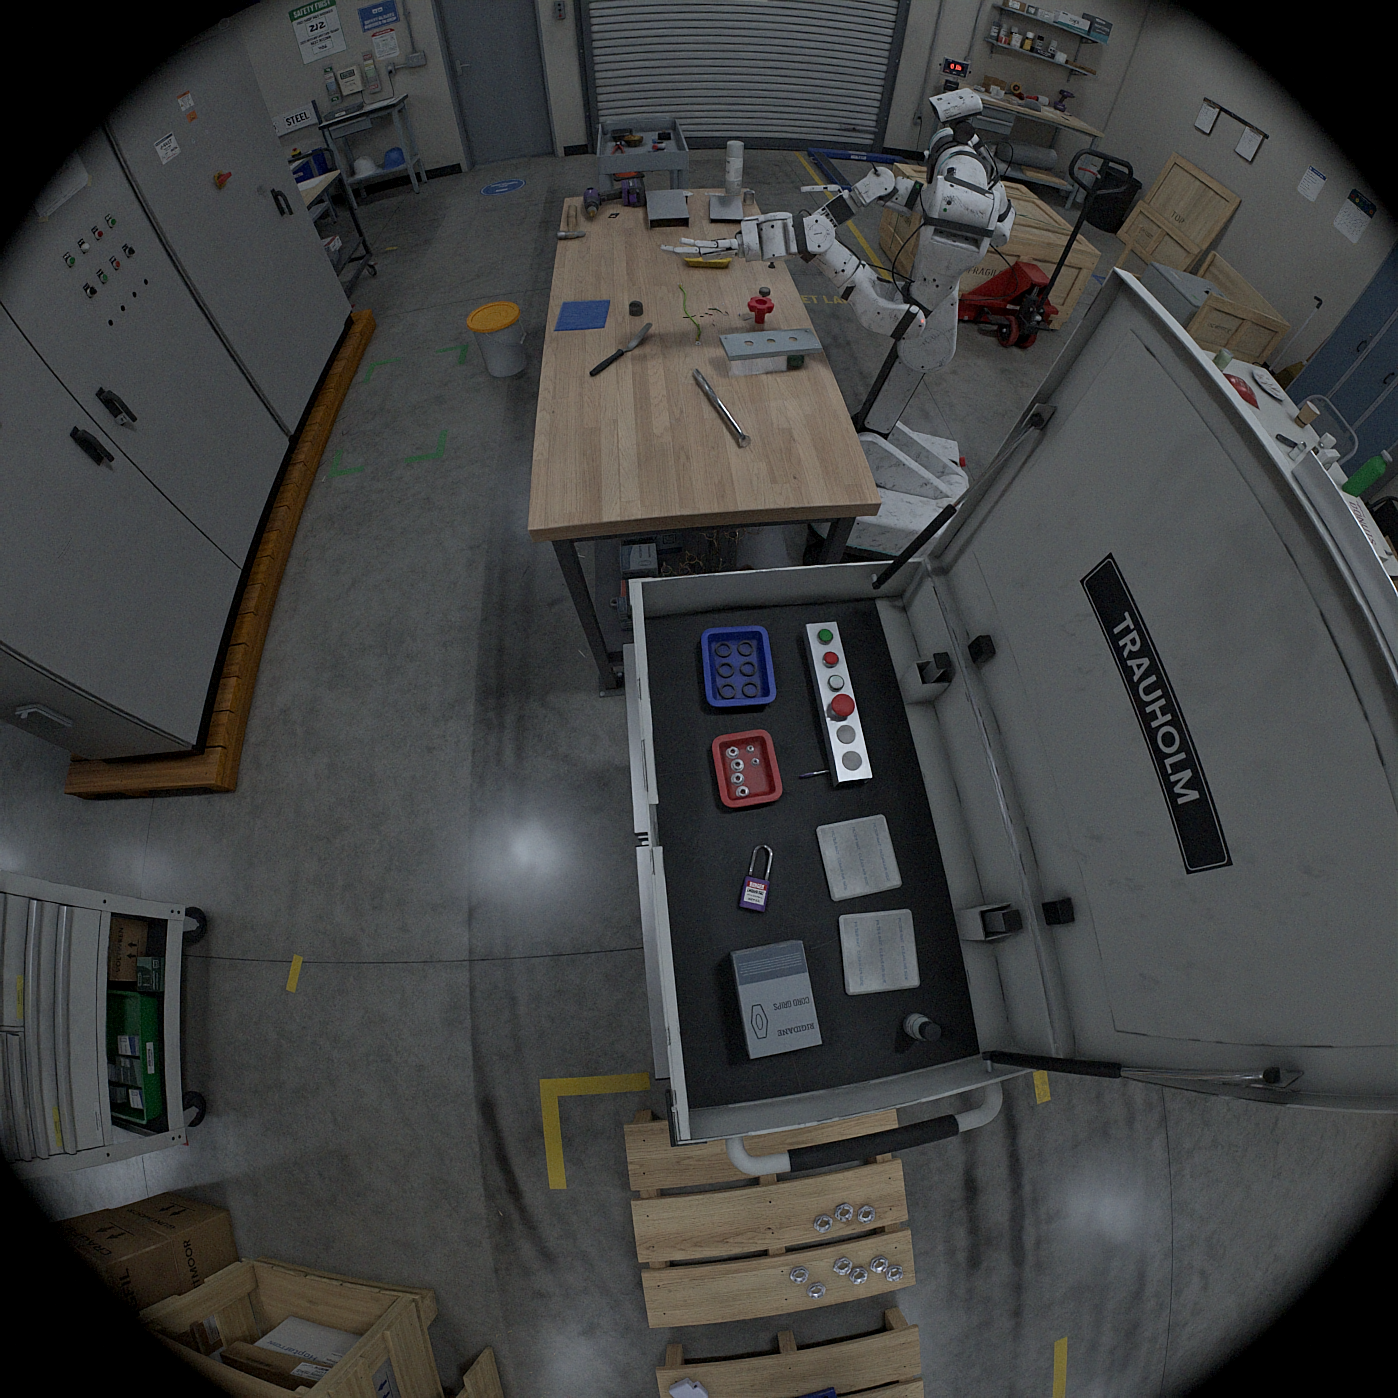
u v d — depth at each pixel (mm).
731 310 1373
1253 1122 1245
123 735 1354
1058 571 635
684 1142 578
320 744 1767
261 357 1833
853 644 973
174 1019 1216
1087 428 549
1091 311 483
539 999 1478
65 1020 812
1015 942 712
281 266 1857
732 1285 1076
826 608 1002
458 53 3025
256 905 1535
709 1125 621
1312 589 321
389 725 1802
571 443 1144
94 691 1120
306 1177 1205
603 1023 1458
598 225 1615
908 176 2625
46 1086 689
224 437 1668
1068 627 628
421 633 1949
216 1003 1393
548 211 3455
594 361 1268
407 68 2947
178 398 1398
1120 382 487
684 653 959
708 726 906
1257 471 355
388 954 1506
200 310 1446
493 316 2334
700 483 1099
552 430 1162
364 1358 713
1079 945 621
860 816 850
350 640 1934
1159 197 3367
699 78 3496
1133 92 3035
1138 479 491
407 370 2607
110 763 1580
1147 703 513
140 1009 1146
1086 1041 592
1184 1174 1207
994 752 775
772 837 835
